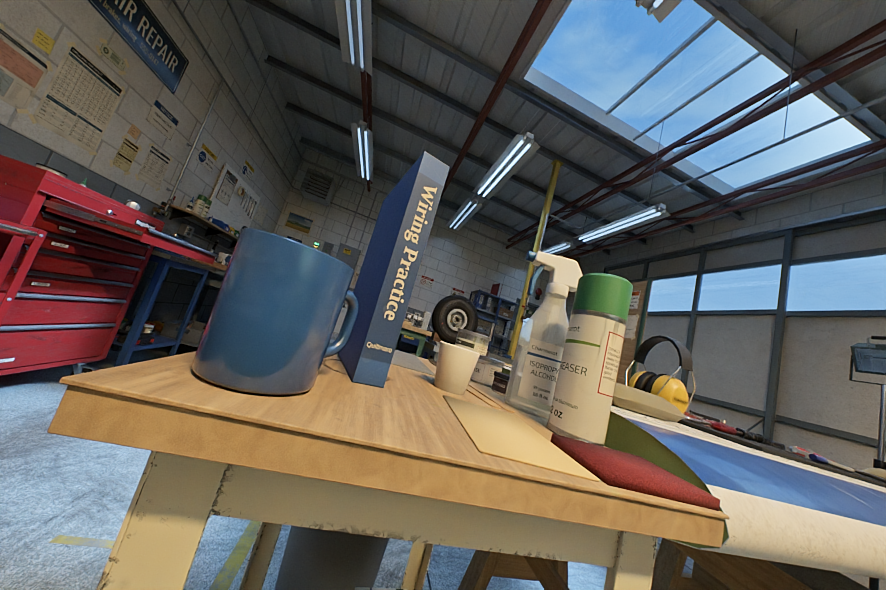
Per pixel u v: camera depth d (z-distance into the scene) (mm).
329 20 2501
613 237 4264
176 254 2005
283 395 183
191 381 163
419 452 165
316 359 200
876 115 1985
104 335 1651
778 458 518
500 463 186
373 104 3362
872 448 2055
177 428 137
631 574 233
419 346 1976
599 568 1439
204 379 166
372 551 720
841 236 2508
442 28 2279
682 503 221
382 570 1039
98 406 130
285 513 174
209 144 2650
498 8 2049
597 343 326
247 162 3302
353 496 185
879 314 2175
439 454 170
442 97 2879
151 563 153
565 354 352
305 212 4708
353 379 274
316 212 4753
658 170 2614
